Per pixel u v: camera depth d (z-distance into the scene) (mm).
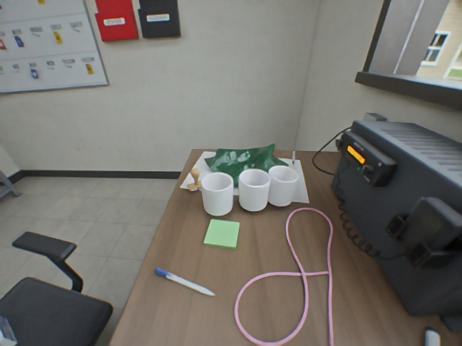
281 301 329
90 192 1781
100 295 985
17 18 1148
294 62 1294
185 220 504
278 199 508
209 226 473
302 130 1486
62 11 1128
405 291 306
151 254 414
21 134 1715
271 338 281
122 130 1663
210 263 398
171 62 1328
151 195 1743
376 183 360
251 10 1126
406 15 568
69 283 1033
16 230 1360
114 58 1315
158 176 1952
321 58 1101
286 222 493
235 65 1328
